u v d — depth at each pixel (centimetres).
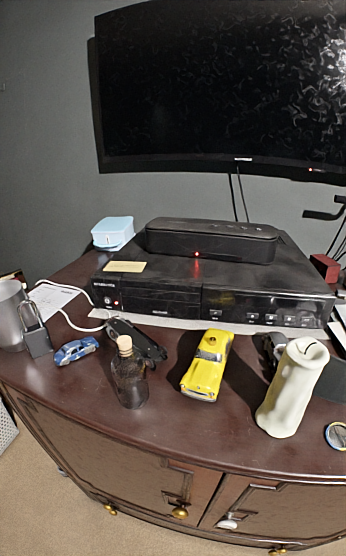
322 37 40.7
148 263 47.5
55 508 75.6
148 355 33.7
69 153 93.7
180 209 90.1
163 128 70.5
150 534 69.7
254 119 60.9
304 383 19.7
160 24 52.0
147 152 76.2
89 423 25.5
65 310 46.7
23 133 95.9
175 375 32.4
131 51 59.1
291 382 20.4
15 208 117.8
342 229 73.1
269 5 40.1
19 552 51.6
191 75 59.2
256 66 52.3
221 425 25.2
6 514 66.5
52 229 115.0
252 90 56.5
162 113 68.0
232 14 45.1
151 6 48.8
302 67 48.0
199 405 27.9
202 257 48.7
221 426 25.1
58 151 94.8
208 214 87.6
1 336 31.7
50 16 64.5
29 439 106.9
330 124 53.7
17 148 100.6
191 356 35.7
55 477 90.0
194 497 37.0
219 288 38.6
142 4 48.8
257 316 39.2
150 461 32.8
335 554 47.8
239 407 27.3
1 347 33.1
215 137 67.3
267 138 62.5
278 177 73.8
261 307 38.5
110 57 61.6
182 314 42.1
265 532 42.5
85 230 108.5
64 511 75.2
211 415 26.5
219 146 68.3
